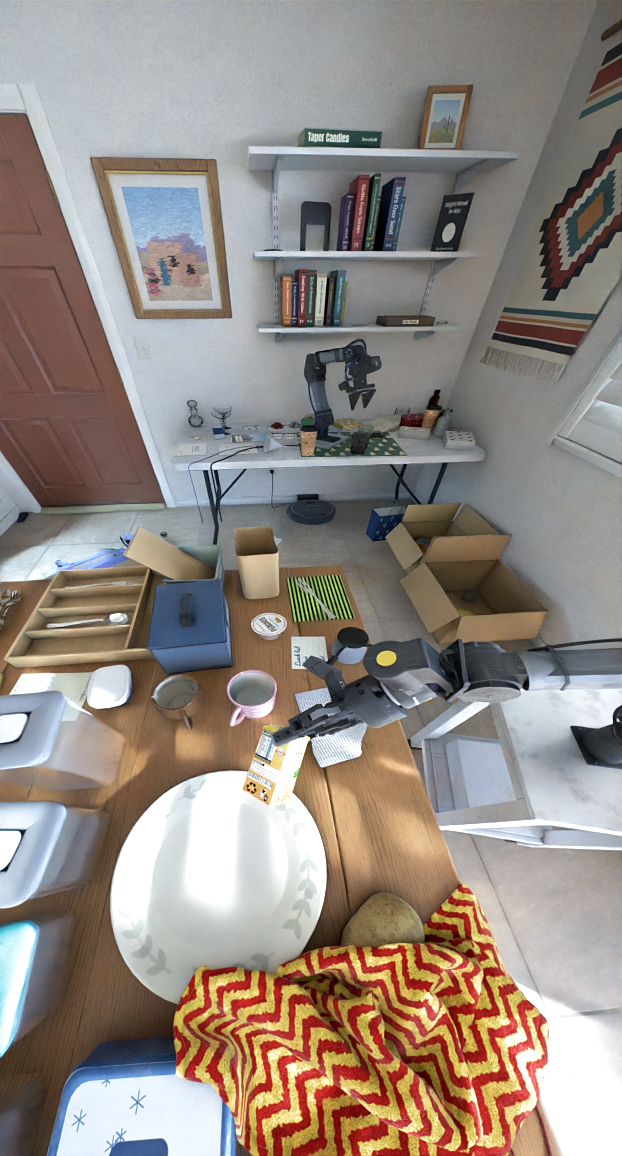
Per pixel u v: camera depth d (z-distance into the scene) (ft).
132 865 1.548
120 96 3.944
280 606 2.948
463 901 1.520
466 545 5.350
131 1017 1.289
